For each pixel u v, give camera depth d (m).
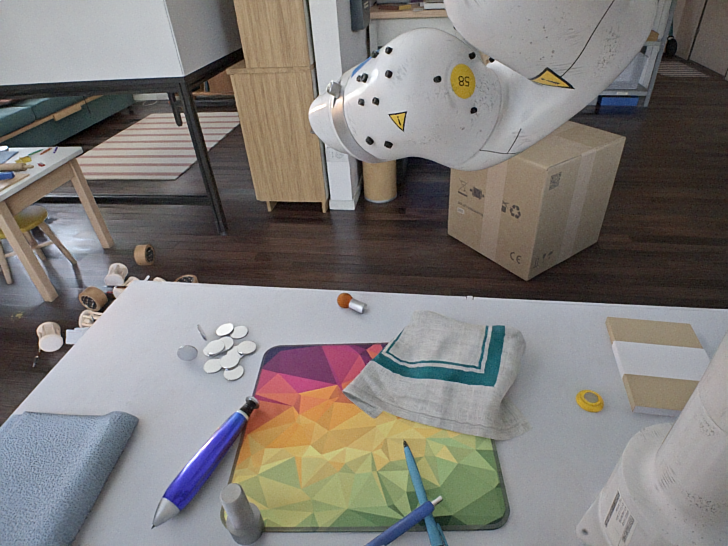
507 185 1.792
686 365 0.521
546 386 0.524
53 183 1.940
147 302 0.688
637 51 0.248
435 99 0.269
